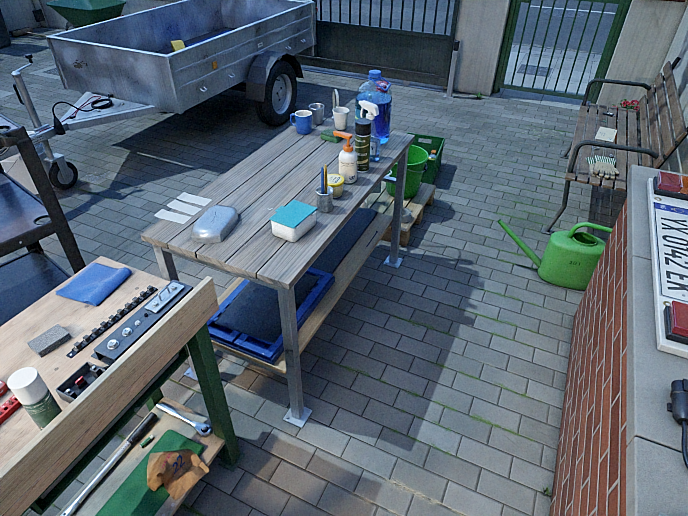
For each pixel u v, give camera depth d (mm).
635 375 1082
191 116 4439
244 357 1835
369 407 1983
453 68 4672
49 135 3076
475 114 4496
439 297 2510
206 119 4383
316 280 2100
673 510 849
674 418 982
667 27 3940
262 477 1748
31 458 890
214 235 1577
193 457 1598
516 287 2574
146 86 3323
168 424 1708
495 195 3331
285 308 1536
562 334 2307
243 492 1705
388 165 2029
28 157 1700
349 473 1761
